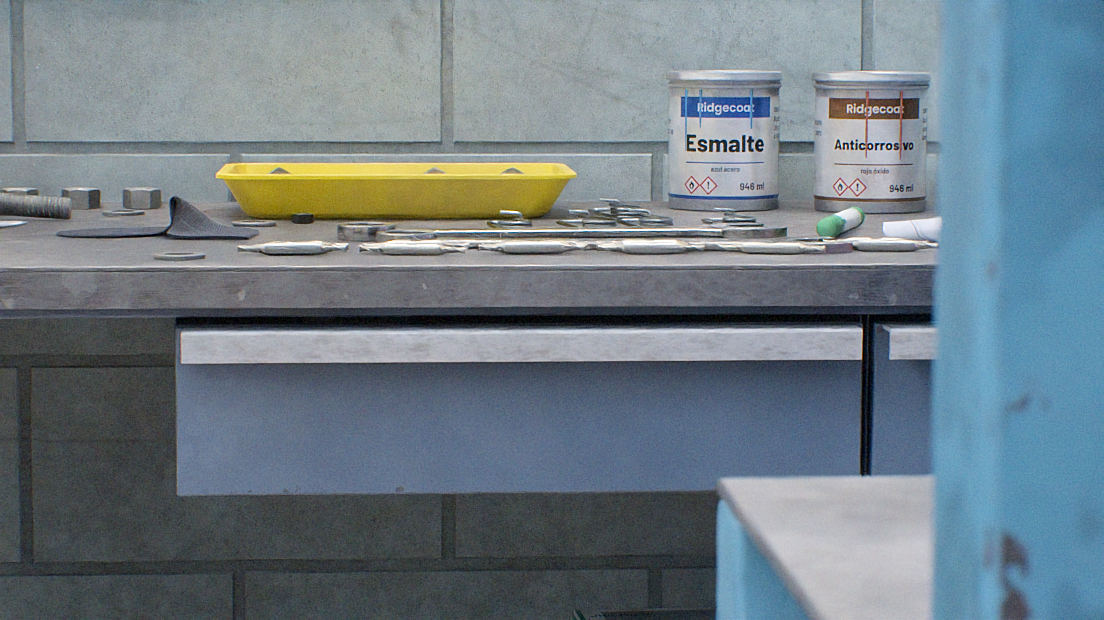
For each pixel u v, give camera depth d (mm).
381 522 2512
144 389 2482
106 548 2497
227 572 2509
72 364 2478
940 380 562
